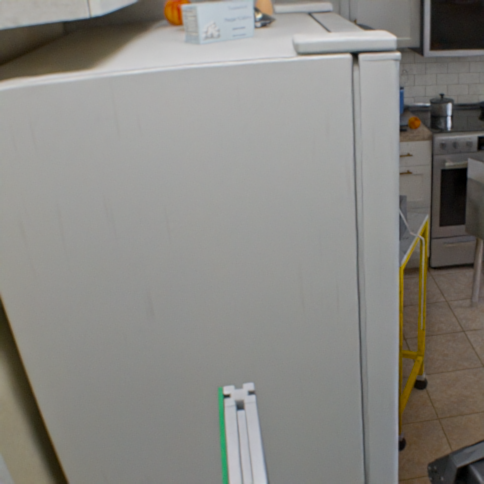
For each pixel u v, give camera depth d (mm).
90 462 1241
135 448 1246
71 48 1240
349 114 1028
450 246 3899
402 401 2596
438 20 3555
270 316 1169
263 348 1197
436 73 4090
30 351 1100
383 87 1019
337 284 1167
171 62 959
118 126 959
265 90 983
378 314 1214
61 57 1118
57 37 1610
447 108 3945
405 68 4034
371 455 1378
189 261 1087
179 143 992
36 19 854
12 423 1127
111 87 929
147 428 1229
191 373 1191
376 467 1398
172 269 1087
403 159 3652
